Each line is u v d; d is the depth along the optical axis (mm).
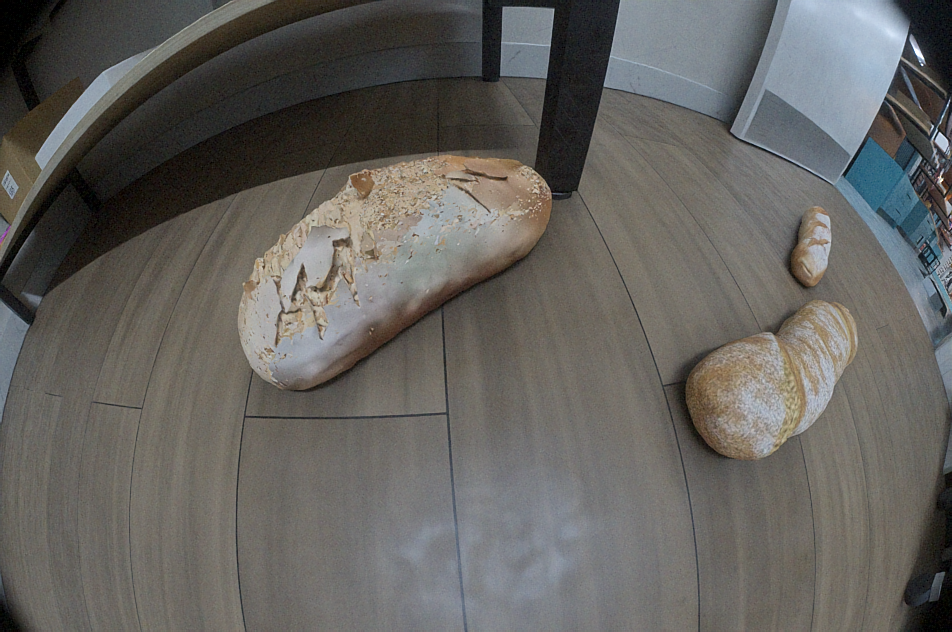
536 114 444
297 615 118
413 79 591
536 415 191
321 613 122
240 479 163
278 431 183
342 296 159
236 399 193
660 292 241
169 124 475
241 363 209
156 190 437
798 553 109
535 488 167
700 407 165
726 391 148
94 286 282
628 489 163
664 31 428
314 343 159
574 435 183
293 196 324
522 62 565
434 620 125
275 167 377
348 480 169
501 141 378
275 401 194
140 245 319
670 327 223
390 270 171
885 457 117
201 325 228
